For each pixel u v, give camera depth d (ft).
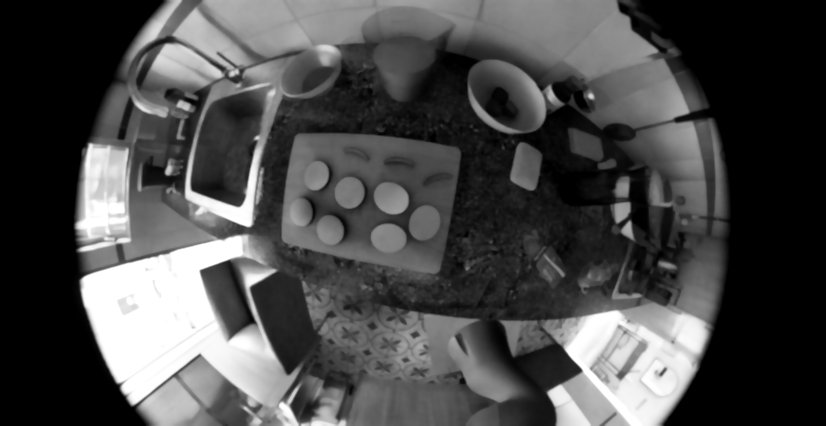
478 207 1.014
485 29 0.583
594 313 1.080
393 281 1.091
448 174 0.898
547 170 0.958
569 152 0.924
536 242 1.022
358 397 3.543
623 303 1.054
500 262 1.049
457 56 0.881
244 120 1.526
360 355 4.629
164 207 1.292
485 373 1.084
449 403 3.682
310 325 3.337
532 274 1.051
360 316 4.413
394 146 0.923
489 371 1.078
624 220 0.590
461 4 0.443
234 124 1.505
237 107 1.242
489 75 0.811
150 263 2.301
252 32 0.514
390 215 0.970
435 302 1.099
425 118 0.962
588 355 4.534
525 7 0.304
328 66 0.860
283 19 0.506
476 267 1.059
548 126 0.913
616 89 0.398
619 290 0.979
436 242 0.977
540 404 0.560
